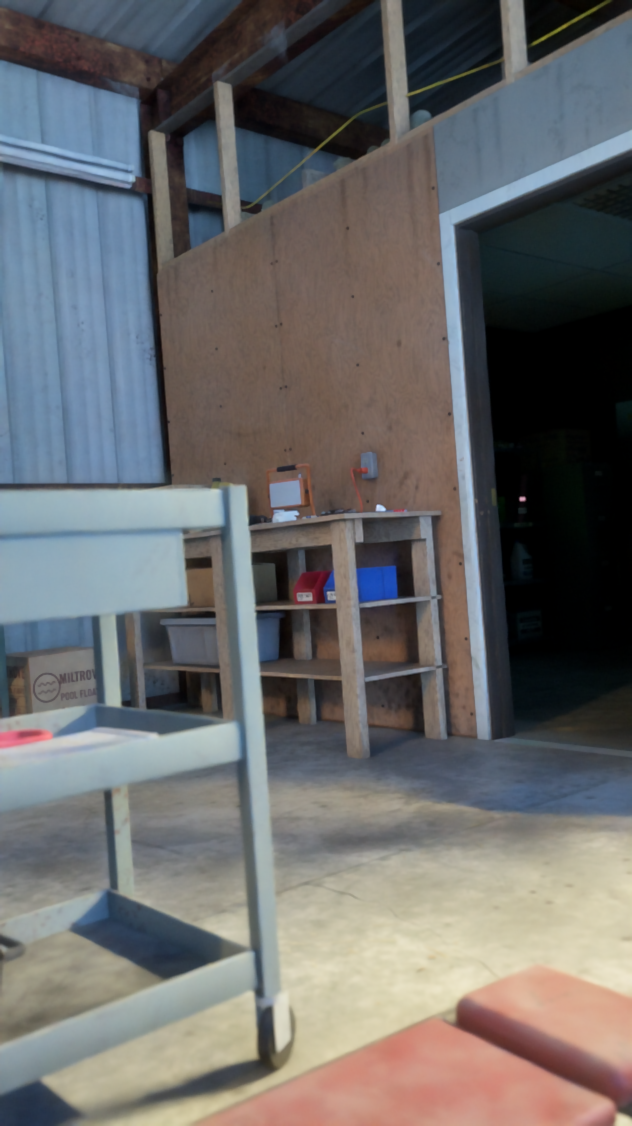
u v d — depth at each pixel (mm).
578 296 6703
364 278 4315
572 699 4813
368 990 1719
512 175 3684
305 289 4622
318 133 6518
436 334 4010
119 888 1779
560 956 1805
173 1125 1349
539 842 2509
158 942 1634
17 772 1235
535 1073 1197
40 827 3049
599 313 7242
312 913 2116
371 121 6801
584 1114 1107
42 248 5402
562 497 7083
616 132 3349
